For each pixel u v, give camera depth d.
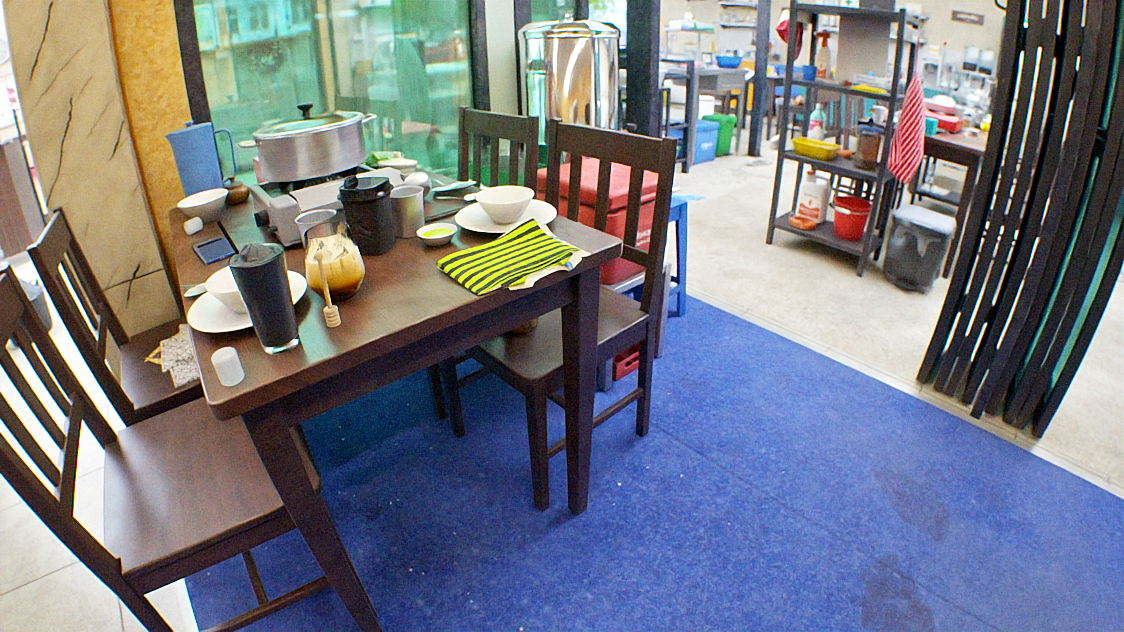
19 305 0.650
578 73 1.785
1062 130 1.023
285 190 1.134
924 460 1.325
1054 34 0.942
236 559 1.106
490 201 1.035
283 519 0.783
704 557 1.138
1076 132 0.964
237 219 1.150
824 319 2.089
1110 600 0.746
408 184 1.128
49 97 0.907
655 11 1.959
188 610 0.951
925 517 1.142
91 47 0.939
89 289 1.040
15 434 0.505
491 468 1.432
